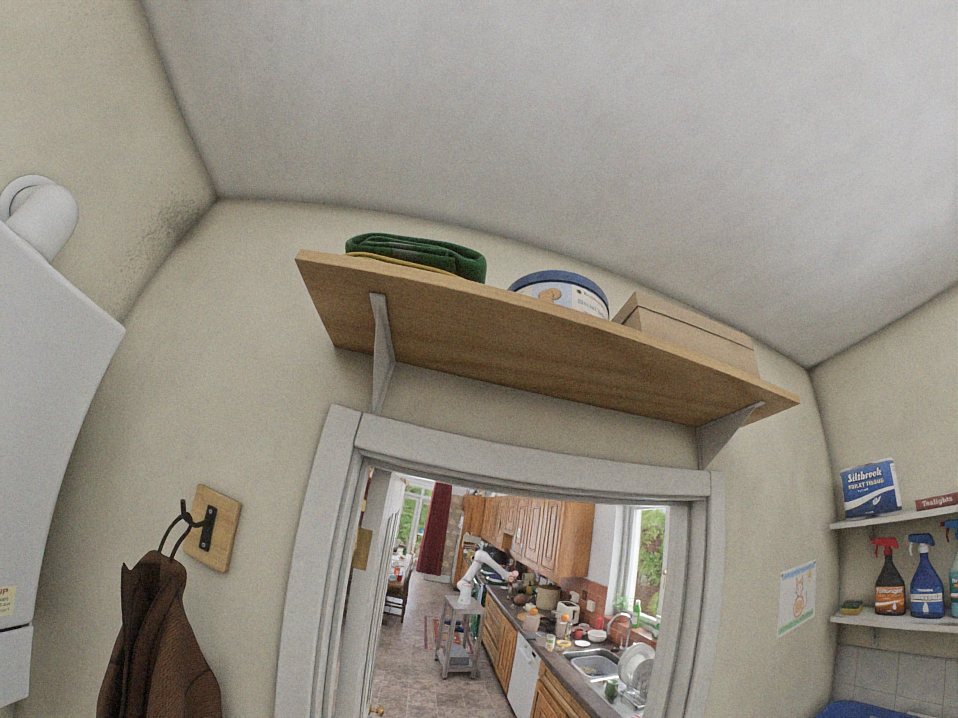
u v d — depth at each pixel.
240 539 0.341
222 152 0.484
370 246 0.391
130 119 0.233
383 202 0.675
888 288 0.452
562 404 0.580
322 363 0.506
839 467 0.700
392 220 0.696
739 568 0.497
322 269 0.329
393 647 2.438
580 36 0.294
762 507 0.584
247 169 0.547
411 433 0.480
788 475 0.655
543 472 0.500
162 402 0.379
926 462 0.353
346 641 0.401
